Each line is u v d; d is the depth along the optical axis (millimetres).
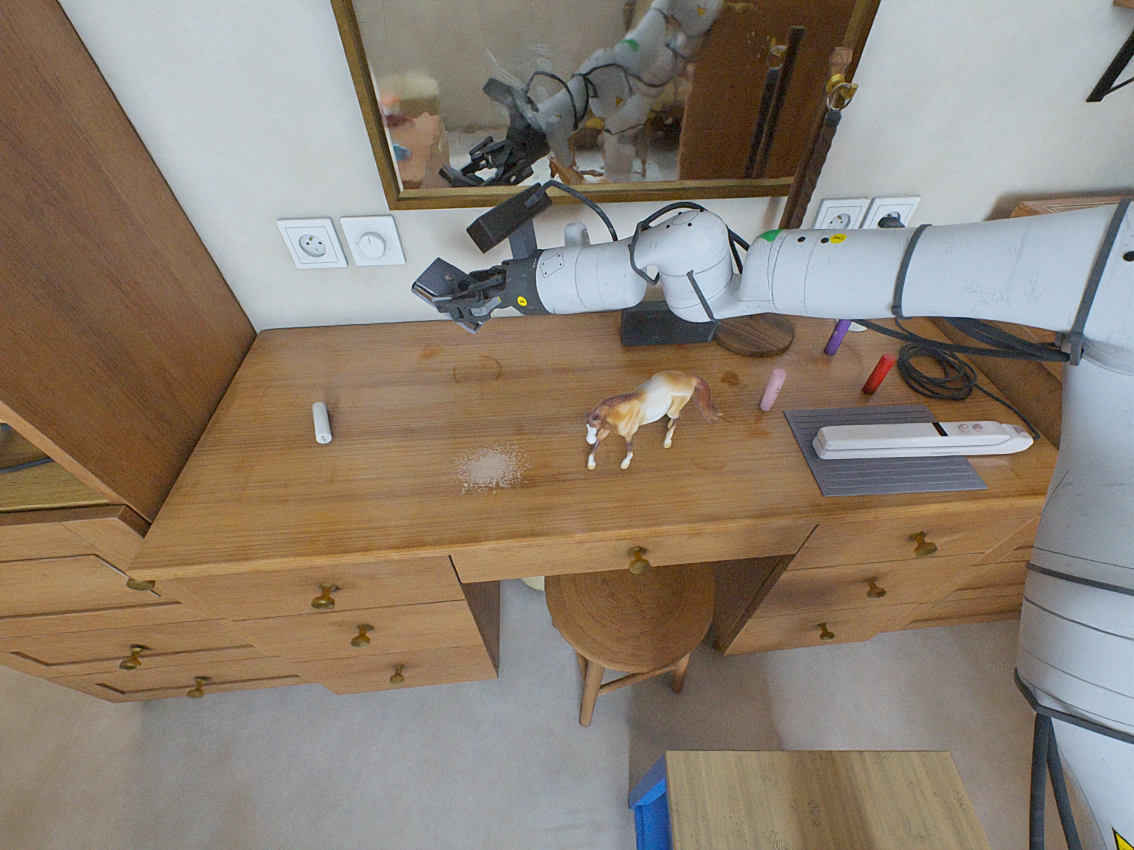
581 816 1015
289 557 587
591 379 803
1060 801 273
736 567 1008
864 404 767
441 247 809
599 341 870
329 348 853
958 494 654
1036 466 686
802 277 381
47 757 1078
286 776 1058
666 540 680
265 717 1133
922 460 687
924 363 835
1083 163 808
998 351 353
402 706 1149
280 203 734
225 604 697
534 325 901
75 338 542
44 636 795
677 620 844
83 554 642
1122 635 262
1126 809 272
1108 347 279
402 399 769
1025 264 287
